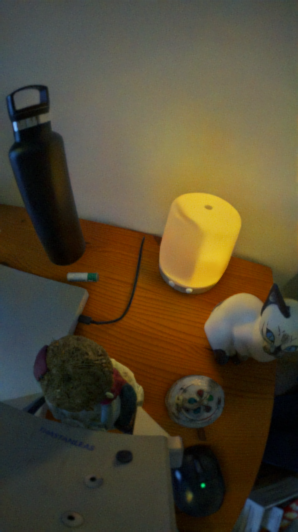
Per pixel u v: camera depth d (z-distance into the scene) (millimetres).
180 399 151
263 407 169
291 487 169
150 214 359
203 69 148
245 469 112
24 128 131
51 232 233
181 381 168
